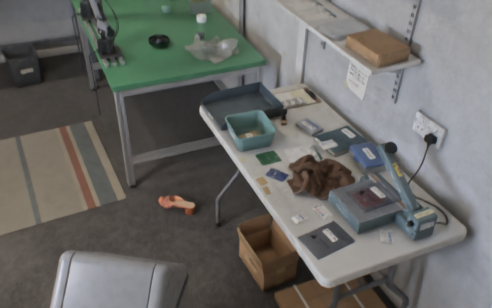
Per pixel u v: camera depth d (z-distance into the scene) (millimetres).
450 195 2008
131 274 1601
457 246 2046
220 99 2599
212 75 2941
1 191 3133
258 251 2772
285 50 3094
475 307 2047
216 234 2871
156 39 3112
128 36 3234
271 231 2750
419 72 1999
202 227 2913
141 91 2818
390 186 2015
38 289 2573
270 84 3401
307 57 2749
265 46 3336
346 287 2549
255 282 2613
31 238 2838
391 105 2197
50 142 3535
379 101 2266
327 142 2300
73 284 1621
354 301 2486
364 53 1942
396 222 1912
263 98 2625
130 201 3077
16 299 2529
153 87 2844
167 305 1646
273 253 2763
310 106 2586
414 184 2113
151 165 3357
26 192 3127
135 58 2998
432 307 2289
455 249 2061
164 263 1672
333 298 2053
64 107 3900
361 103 2392
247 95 2646
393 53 1896
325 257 1788
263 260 2723
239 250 2723
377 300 2495
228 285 2595
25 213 2985
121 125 2889
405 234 1887
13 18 4289
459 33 1785
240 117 2368
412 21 1956
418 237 1848
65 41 4480
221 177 3270
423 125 2024
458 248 2044
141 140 3579
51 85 4157
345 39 2097
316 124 2421
